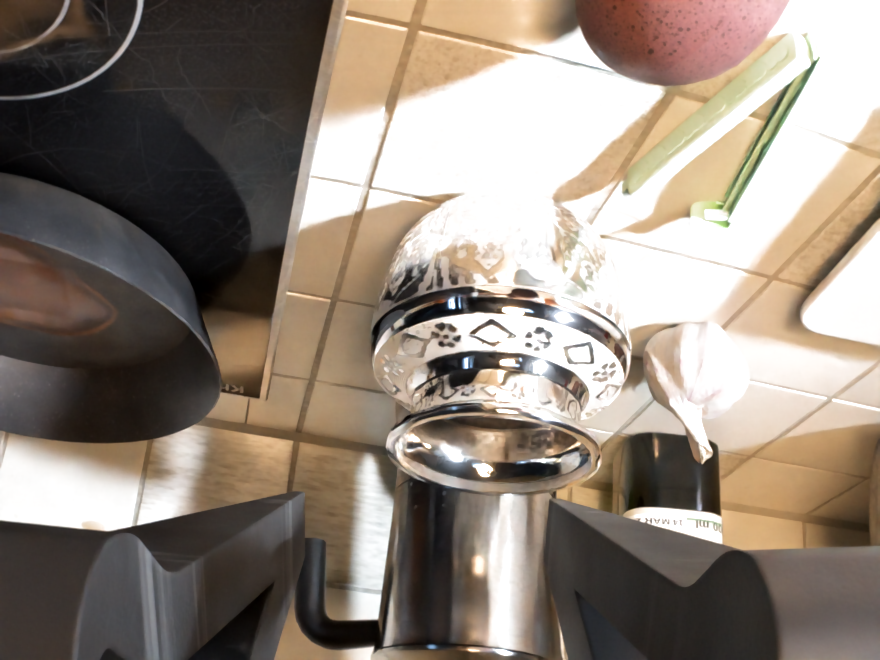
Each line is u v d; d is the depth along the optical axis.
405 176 0.415
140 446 0.651
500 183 0.415
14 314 0.523
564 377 0.383
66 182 0.419
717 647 0.081
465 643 0.444
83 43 0.338
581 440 0.373
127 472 0.642
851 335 0.470
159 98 0.367
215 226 0.448
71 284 0.493
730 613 0.079
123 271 0.411
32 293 0.500
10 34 0.332
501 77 0.356
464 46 0.342
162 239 0.460
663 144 0.378
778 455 0.655
